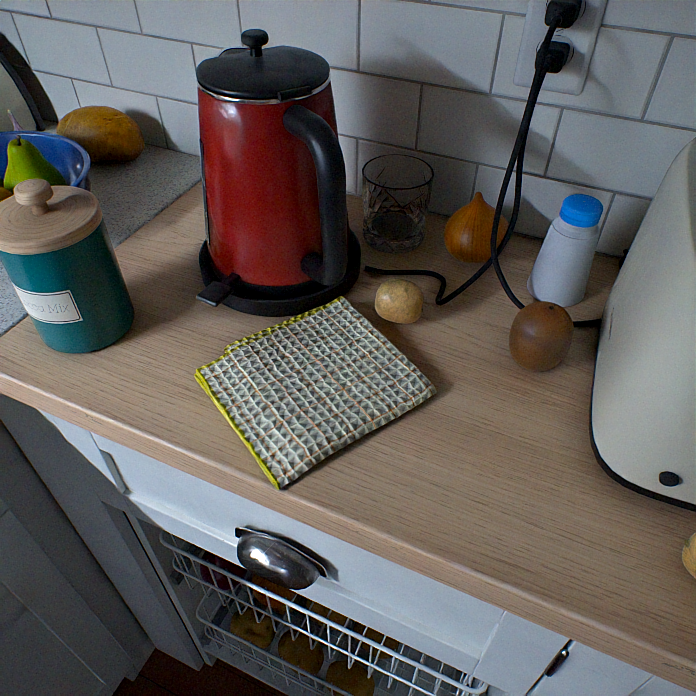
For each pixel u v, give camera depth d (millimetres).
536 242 700
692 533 432
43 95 900
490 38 584
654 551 422
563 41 553
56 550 829
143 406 514
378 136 707
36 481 751
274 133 489
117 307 554
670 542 427
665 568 413
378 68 652
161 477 589
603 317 569
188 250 683
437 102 649
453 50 606
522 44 572
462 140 666
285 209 533
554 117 608
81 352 555
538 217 688
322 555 547
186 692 1160
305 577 540
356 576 546
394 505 447
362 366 536
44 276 489
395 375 528
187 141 839
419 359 559
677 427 392
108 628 1022
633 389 411
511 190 681
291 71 488
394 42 626
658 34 524
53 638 863
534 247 693
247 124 484
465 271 658
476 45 594
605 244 676
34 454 696
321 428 483
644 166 602
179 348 566
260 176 511
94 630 945
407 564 442
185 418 505
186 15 709
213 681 1175
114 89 833
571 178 642
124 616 1061
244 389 519
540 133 624
